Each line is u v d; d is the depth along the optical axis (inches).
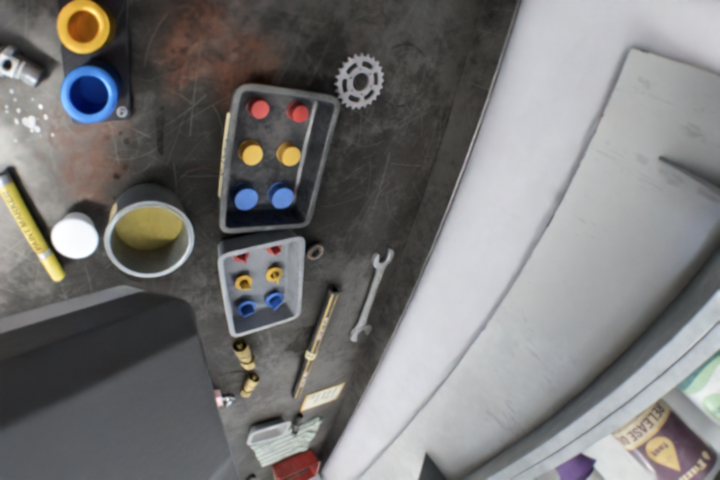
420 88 16.51
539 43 13.42
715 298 5.50
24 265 10.82
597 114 11.92
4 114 7.67
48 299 12.31
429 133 18.92
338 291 22.59
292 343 24.93
